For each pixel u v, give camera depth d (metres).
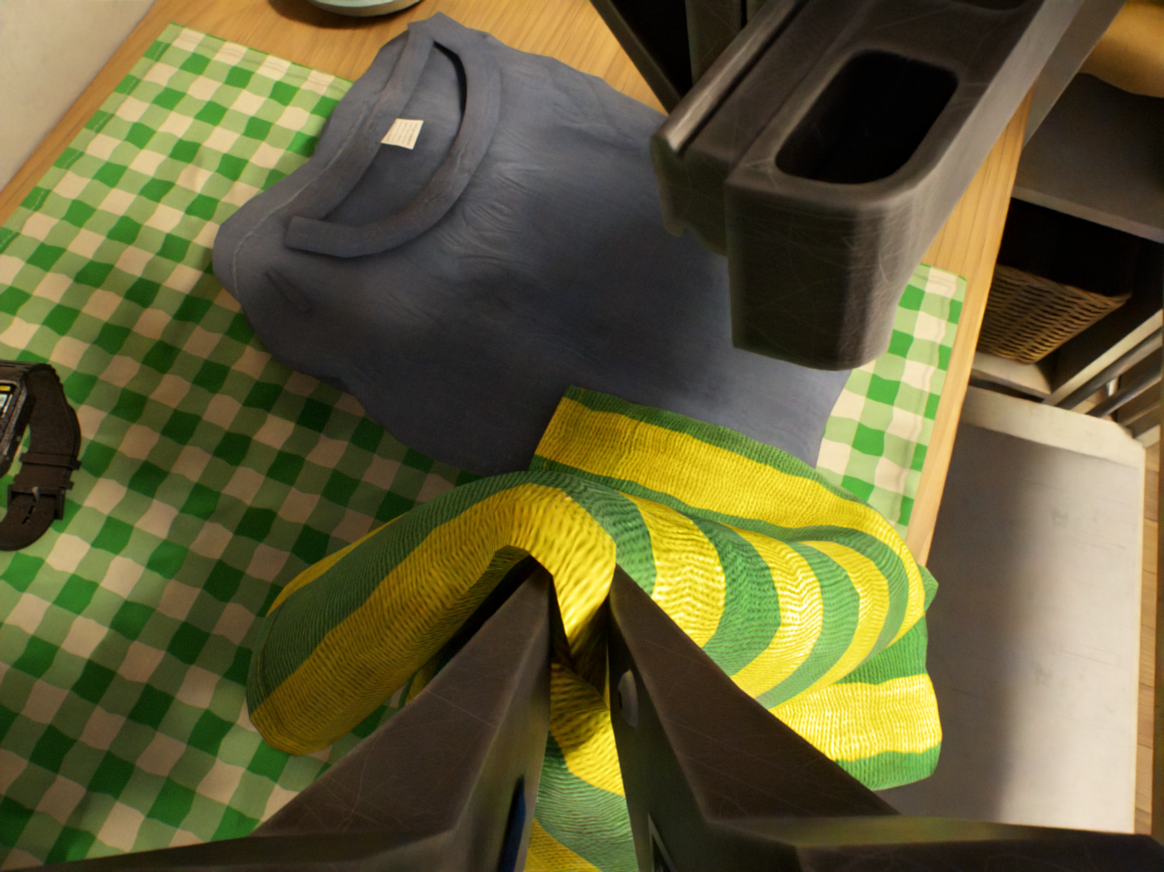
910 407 0.348
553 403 0.311
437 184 0.353
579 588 0.110
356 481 0.333
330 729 0.170
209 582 0.317
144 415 0.343
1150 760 1.128
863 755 0.275
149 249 0.373
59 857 0.280
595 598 0.110
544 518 0.117
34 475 0.324
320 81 0.413
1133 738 1.014
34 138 0.397
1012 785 0.886
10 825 0.284
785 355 0.060
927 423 0.346
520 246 0.347
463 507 0.140
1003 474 1.022
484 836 0.078
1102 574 0.976
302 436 0.340
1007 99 0.055
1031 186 0.899
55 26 0.388
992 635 0.946
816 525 0.270
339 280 0.335
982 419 1.160
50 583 0.316
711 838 0.066
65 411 0.323
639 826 0.097
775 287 0.053
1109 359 1.104
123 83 0.410
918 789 0.883
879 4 0.053
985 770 0.891
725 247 0.056
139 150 0.394
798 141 0.050
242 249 0.340
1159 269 1.025
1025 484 1.018
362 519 0.327
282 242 0.342
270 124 0.402
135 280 0.367
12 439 0.284
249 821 0.285
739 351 0.331
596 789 0.131
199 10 0.432
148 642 0.308
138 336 0.357
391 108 0.364
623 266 0.344
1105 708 0.917
